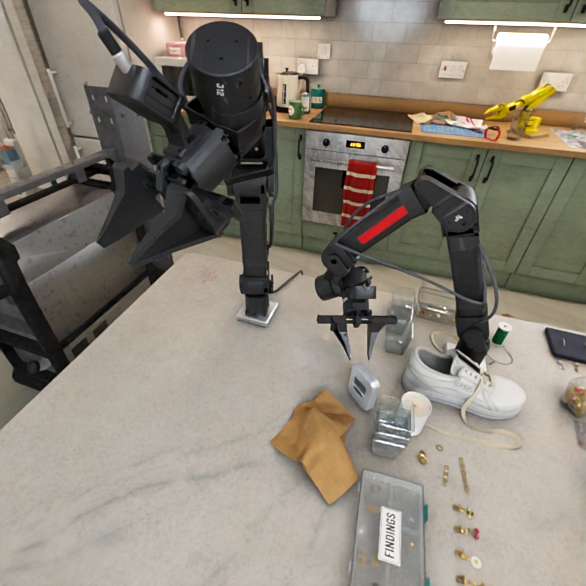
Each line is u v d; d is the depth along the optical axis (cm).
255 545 51.6
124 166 34.2
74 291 136.0
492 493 58.1
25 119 269.3
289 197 236.6
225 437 64.9
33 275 118.7
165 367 77.5
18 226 121.3
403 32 211.0
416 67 219.0
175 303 94.7
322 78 238.8
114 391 72.2
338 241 71.5
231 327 87.9
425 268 240.2
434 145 190.3
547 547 52.3
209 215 31.1
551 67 199.7
